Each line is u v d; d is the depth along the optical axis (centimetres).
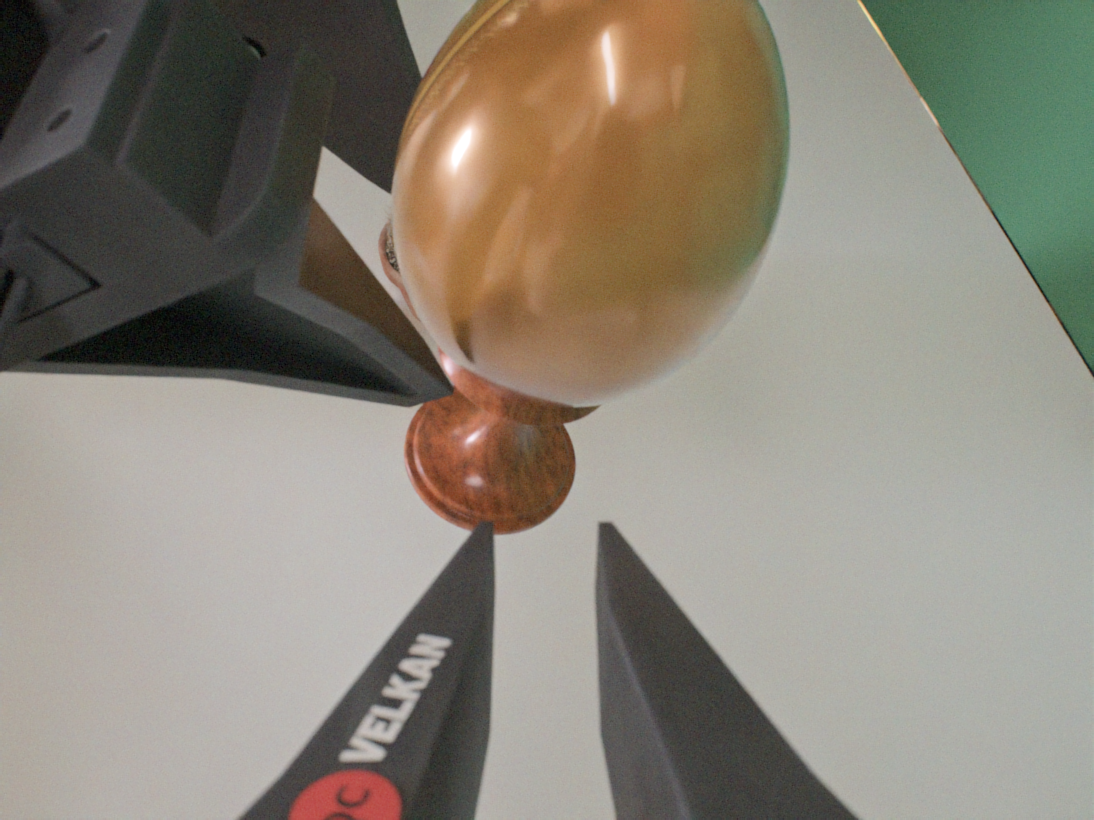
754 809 5.8
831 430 46.7
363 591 42.4
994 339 49.6
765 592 42.3
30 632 41.4
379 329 13.5
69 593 42.3
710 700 6.8
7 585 42.5
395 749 6.3
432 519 44.2
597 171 12.4
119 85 7.9
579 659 40.7
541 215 12.9
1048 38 47.0
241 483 45.3
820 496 44.8
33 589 42.4
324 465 45.8
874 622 41.5
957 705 39.5
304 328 14.3
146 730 39.1
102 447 46.4
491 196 13.1
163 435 46.7
